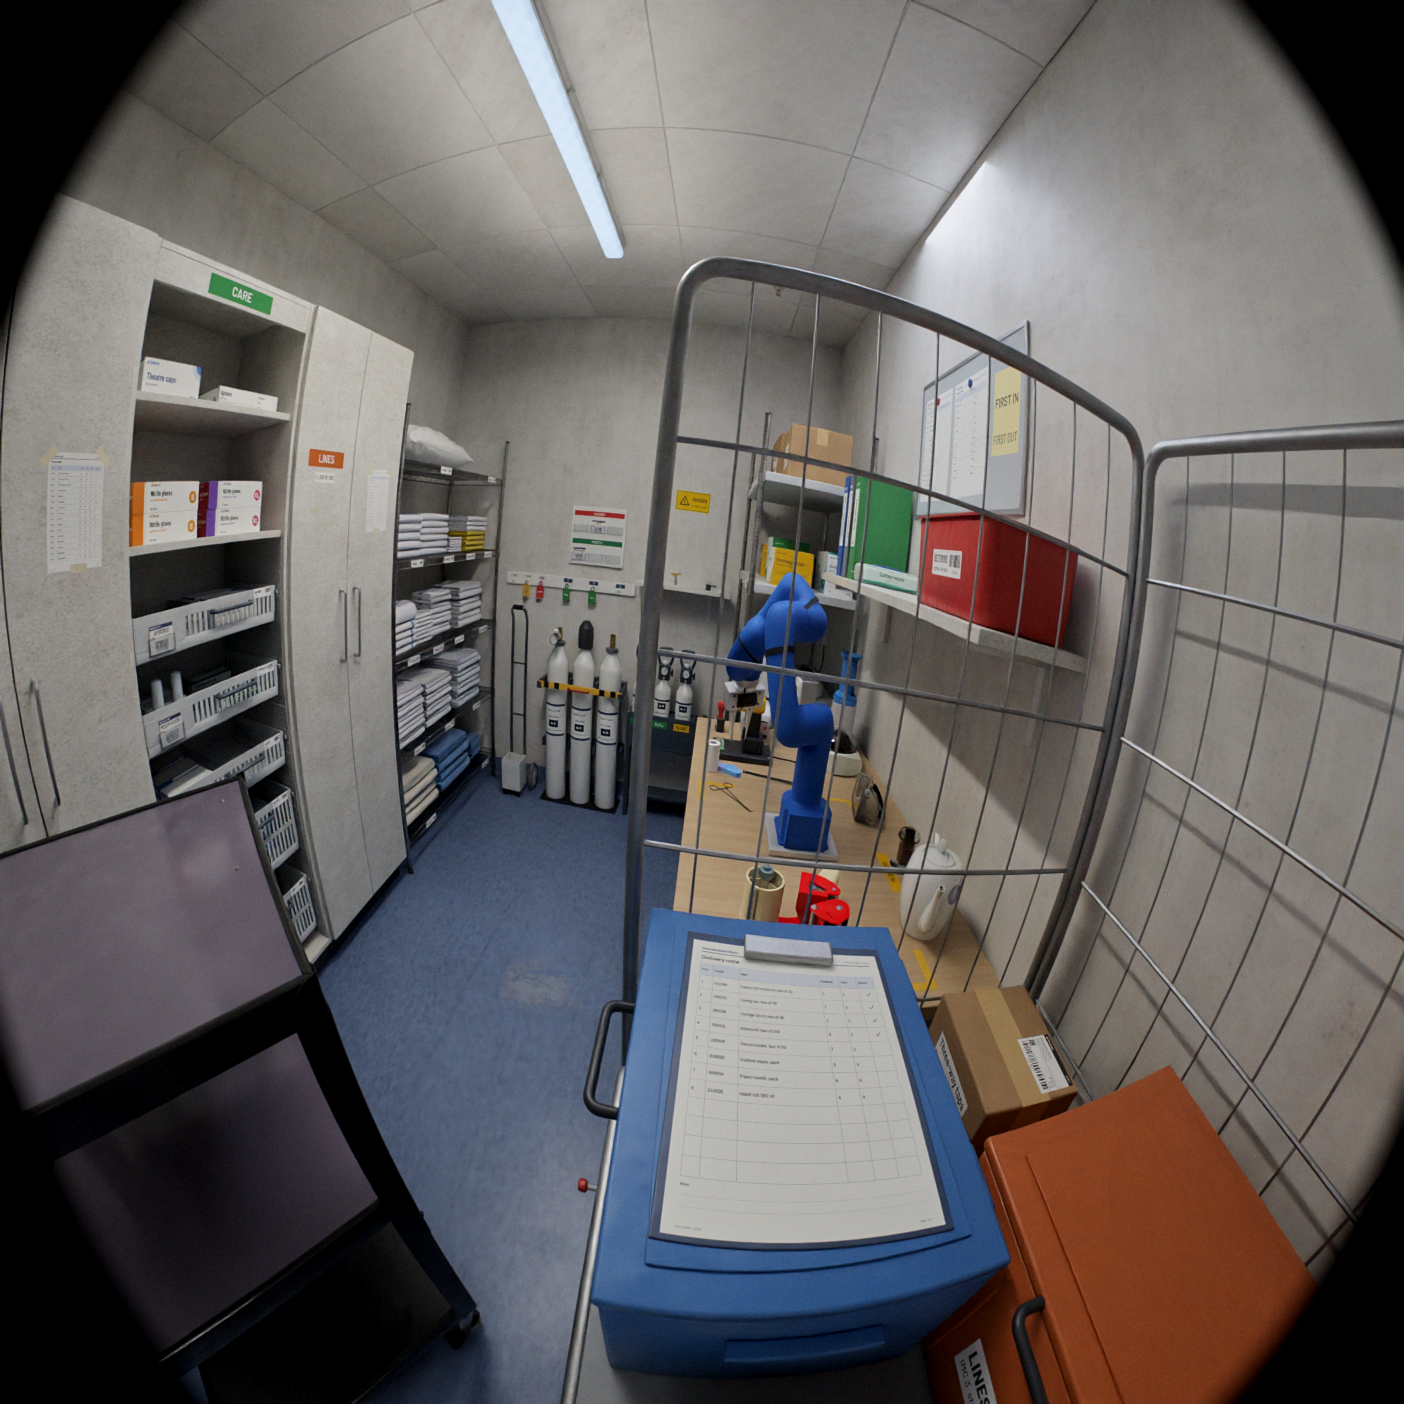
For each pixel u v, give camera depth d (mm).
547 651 3142
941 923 895
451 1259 722
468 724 3253
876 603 1955
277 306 797
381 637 1770
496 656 3152
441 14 485
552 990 1752
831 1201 254
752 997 446
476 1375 481
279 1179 340
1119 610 589
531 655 3148
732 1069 365
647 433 2860
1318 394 167
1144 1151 217
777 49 707
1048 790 762
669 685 3176
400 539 1917
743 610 3075
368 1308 432
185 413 631
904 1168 273
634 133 1083
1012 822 873
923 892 893
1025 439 858
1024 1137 279
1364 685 148
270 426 1019
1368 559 137
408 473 2325
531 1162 1081
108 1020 146
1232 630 346
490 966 1773
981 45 504
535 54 652
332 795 1471
